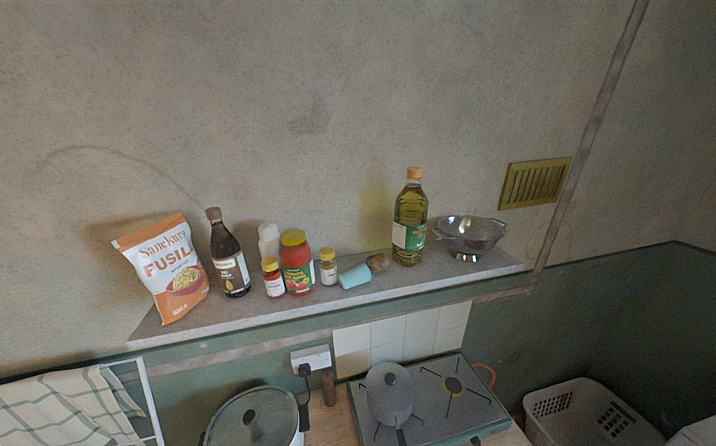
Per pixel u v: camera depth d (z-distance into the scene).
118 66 0.453
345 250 0.746
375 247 0.766
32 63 0.427
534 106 0.675
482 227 0.723
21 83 0.434
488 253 0.711
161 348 0.754
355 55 0.529
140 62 0.457
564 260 1.011
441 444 0.770
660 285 1.198
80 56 0.436
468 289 0.956
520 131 0.700
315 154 0.601
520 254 0.933
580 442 1.407
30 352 0.663
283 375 0.936
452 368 0.989
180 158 0.541
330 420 0.905
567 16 0.591
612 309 1.288
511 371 1.342
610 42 0.643
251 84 0.510
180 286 0.529
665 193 0.966
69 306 0.631
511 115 0.672
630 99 0.735
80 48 0.432
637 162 0.857
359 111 0.580
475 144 0.686
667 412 1.240
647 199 0.958
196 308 0.568
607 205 0.921
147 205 0.567
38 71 0.433
